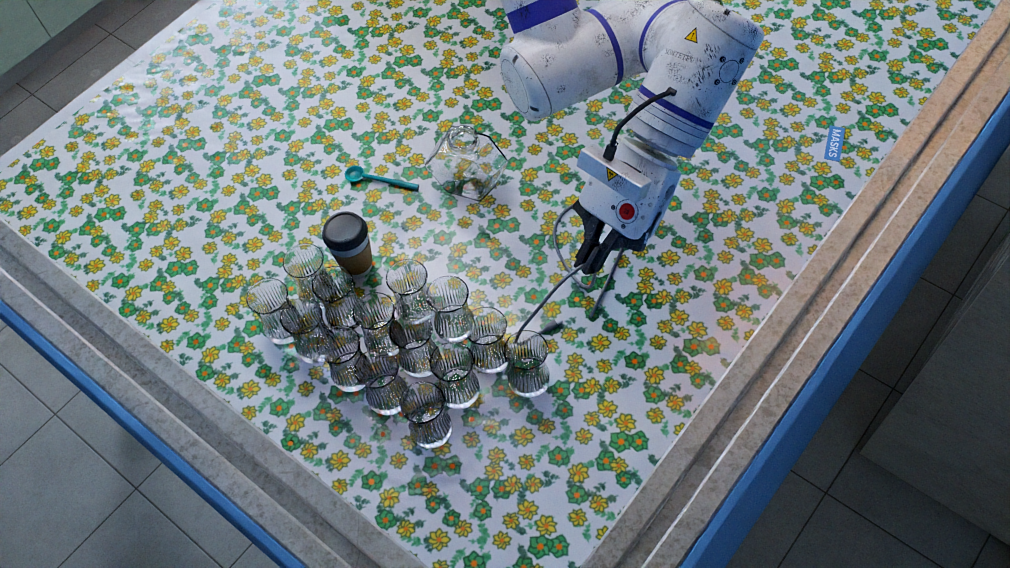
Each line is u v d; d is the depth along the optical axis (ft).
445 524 3.849
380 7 5.466
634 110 3.385
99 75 8.813
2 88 8.756
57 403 7.042
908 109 4.777
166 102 5.205
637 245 3.719
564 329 4.274
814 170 4.625
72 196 4.907
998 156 3.947
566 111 4.946
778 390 1.662
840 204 4.510
